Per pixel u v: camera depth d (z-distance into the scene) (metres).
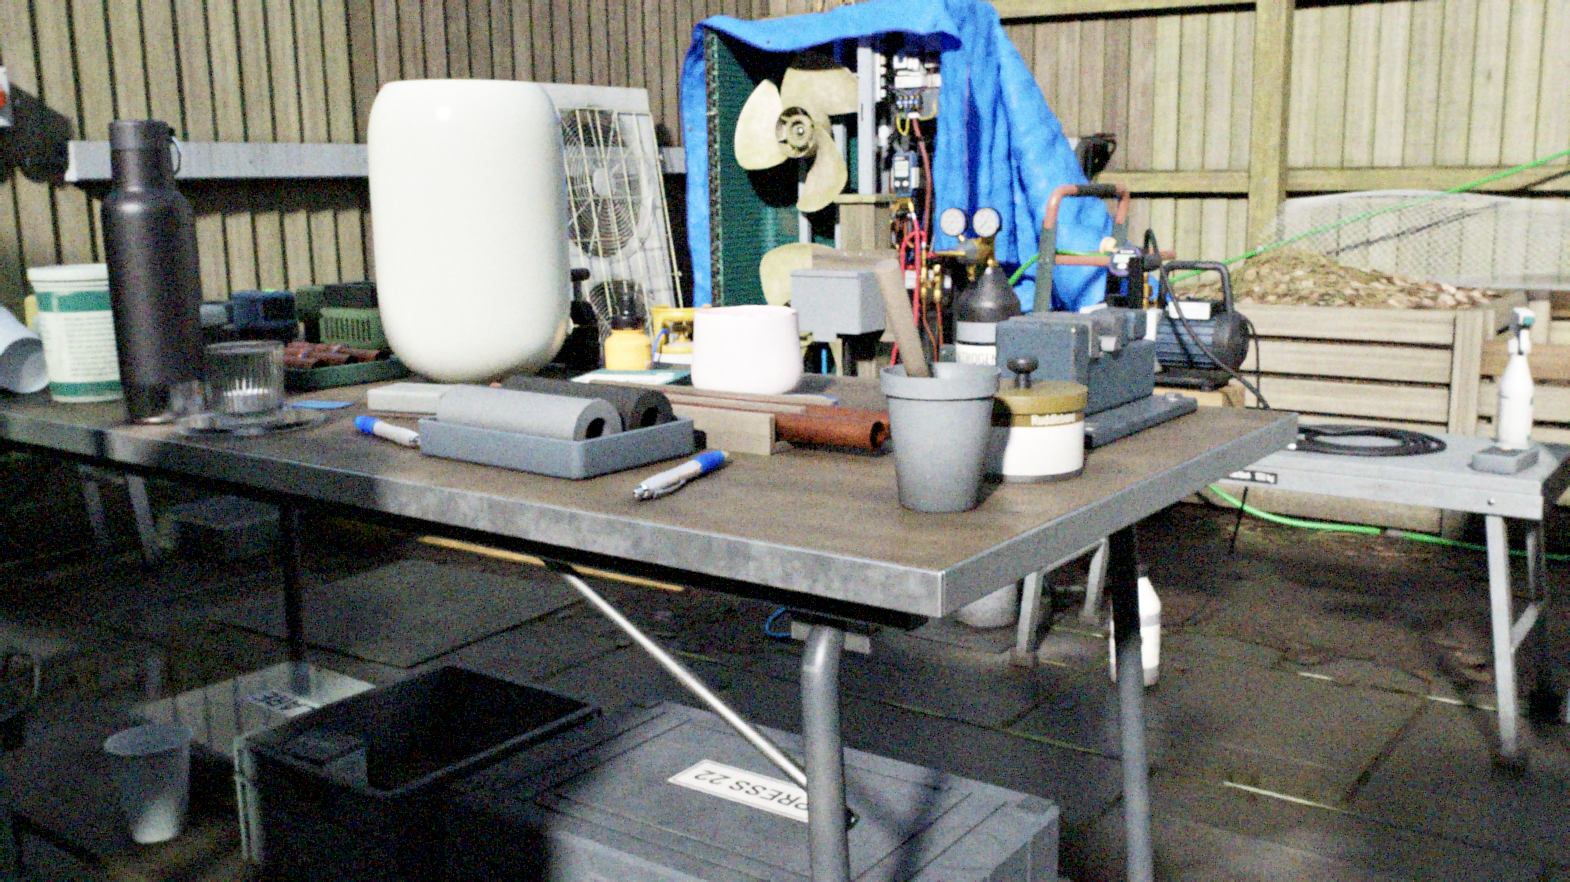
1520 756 2.403
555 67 5.380
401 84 1.356
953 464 0.863
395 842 1.357
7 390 1.491
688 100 5.139
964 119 4.314
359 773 1.503
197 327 1.269
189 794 1.685
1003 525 0.839
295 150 4.437
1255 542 3.921
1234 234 5.251
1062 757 2.493
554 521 0.913
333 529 4.052
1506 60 4.635
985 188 4.593
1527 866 2.076
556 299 1.421
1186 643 3.087
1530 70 4.596
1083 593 3.472
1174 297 2.777
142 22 4.085
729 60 5.026
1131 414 1.146
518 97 1.364
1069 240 4.411
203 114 4.256
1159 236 5.422
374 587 3.597
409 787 1.356
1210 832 2.200
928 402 0.852
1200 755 2.493
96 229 4.035
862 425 1.032
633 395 1.043
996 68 4.621
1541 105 4.596
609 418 1.018
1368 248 4.979
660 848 1.201
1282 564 3.697
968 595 0.769
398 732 1.651
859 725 2.656
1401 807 2.277
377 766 1.631
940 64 4.497
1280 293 4.294
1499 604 2.384
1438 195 4.610
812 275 3.068
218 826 1.599
